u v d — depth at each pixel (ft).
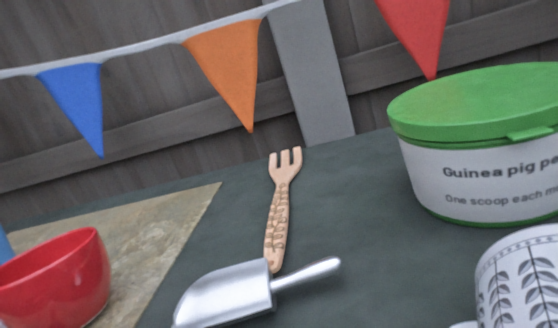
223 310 0.946
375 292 0.846
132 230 1.647
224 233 1.358
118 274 1.303
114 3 2.161
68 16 2.231
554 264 0.454
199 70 2.261
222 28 1.804
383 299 0.819
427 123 0.868
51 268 0.925
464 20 1.950
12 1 2.240
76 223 1.997
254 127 2.367
